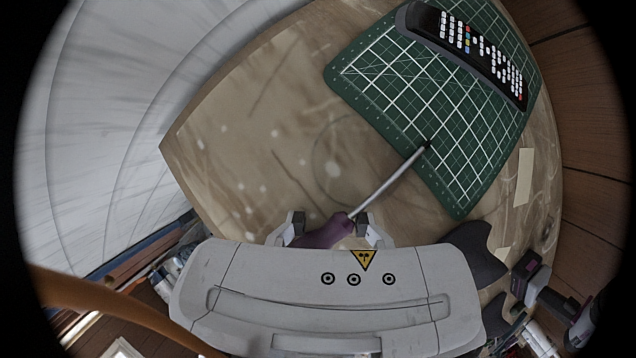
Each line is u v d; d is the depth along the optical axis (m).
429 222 0.163
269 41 0.133
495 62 0.100
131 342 0.513
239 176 0.161
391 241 0.119
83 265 0.127
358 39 0.127
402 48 0.126
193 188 0.167
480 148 0.141
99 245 0.172
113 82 0.063
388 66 0.131
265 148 0.155
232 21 0.112
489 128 0.135
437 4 0.108
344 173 0.156
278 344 0.054
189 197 0.170
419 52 0.125
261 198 0.165
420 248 0.104
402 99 0.137
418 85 0.133
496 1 0.090
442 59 0.125
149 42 0.067
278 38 0.132
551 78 0.096
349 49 0.130
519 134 0.132
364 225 0.138
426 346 0.051
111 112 0.080
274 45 0.134
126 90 0.082
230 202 0.168
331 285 0.086
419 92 0.134
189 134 0.154
